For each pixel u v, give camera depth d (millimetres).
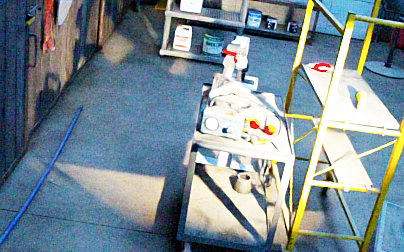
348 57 7238
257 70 6087
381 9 8092
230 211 3054
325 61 6873
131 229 3046
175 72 5602
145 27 7044
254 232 2900
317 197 3689
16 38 3063
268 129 2722
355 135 4795
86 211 3136
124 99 4746
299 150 4334
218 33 6057
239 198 3197
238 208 3095
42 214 3042
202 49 6130
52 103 4323
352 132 4848
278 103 3181
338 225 3404
